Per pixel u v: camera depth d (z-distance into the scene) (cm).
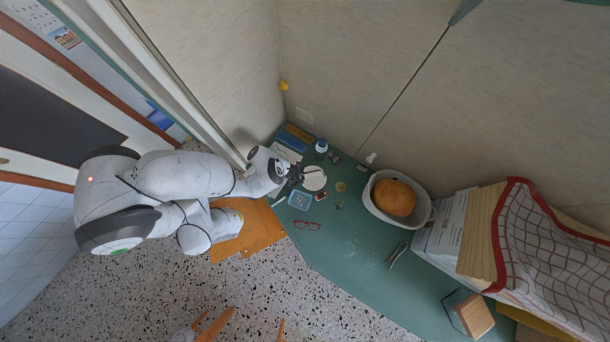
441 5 26.2
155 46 28.8
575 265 28.8
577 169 29.6
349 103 60.8
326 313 113.6
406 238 73.1
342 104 63.4
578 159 28.3
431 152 55.5
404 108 48.8
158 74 32.3
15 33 55.2
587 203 32.7
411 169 69.2
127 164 26.9
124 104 108.3
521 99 28.8
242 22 41.3
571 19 17.9
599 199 30.5
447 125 44.4
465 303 52.8
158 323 107.7
